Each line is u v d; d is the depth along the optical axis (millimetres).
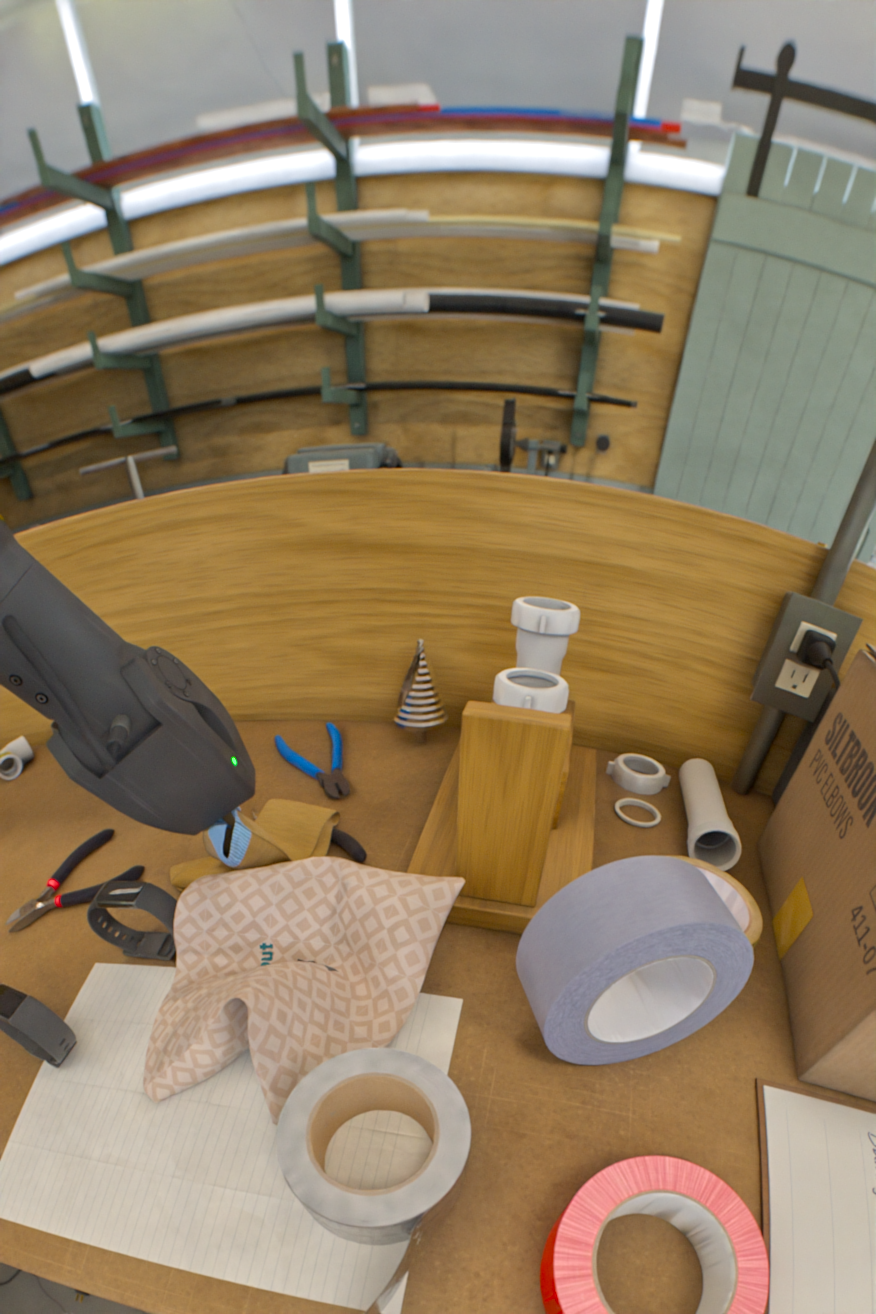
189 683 245
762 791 505
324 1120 301
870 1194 322
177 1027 317
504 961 379
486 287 675
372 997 356
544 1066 349
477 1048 351
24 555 135
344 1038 343
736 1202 280
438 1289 295
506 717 245
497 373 934
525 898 367
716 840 440
